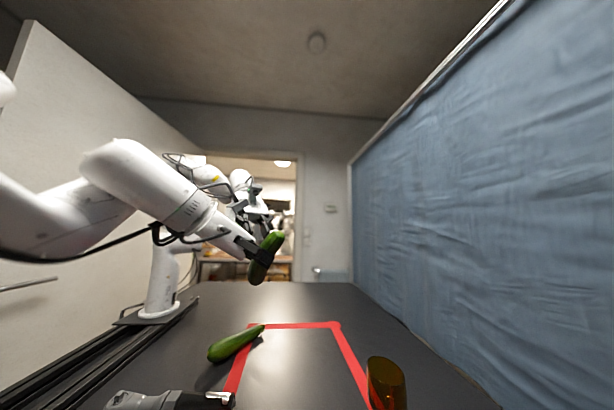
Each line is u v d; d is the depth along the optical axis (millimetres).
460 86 482
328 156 1715
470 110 452
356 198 1203
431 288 540
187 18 998
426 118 596
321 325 638
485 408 354
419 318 596
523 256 340
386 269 790
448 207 507
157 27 1048
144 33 1084
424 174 590
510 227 361
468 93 459
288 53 1179
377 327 638
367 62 1224
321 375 421
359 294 960
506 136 376
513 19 373
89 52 1218
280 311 735
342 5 917
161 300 602
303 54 1182
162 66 1307
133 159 196
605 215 255
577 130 284
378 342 553
